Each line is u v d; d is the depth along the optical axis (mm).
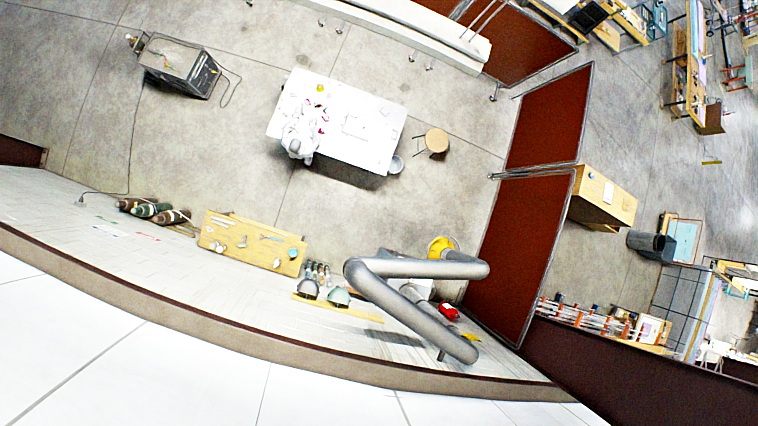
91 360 1058
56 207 2228
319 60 4092
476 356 1914
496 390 2210
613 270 5574
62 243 1668
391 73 4313
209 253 3084
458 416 1817
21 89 3064
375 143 3492
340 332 2345
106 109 3488
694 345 4947
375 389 1951
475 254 4805
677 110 5467
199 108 3810
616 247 5539
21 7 2867
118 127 3562
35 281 1308
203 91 3517
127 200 3055
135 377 1119
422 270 2106
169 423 974
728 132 6685
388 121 3501
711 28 6078
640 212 5659
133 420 888
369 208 4409
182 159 3823
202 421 1080
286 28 3949
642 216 5686
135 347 1331
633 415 1659
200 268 2539
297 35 3992
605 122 5243
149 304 1649
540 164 3587
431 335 1817
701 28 4779
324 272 4112
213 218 3135
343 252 4384
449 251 2831
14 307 1019
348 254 4401
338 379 1916
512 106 4754
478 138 4666
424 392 2074
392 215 4483
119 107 3535
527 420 1945
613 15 4045
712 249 6733
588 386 2163
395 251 4417
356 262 1847
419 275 2114
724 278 4723
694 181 6200
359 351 2109
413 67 4371
